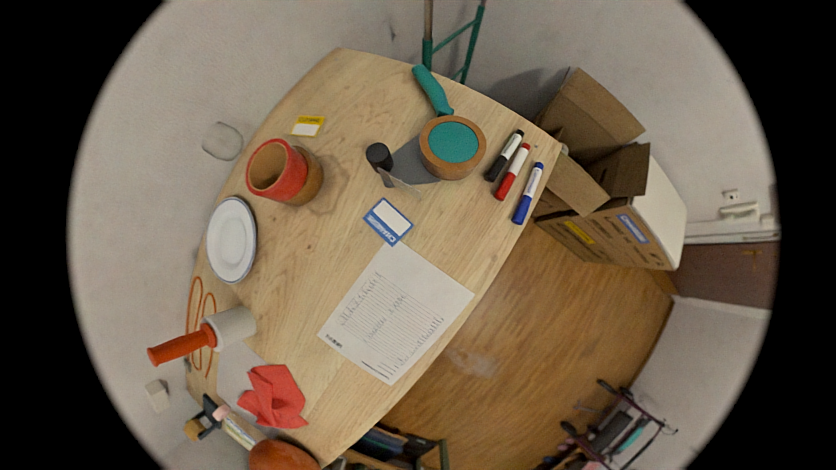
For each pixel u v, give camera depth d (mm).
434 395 1056
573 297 1086
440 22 531
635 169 441
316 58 342
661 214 432
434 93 298
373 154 278
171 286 260
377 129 335
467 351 1073
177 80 103
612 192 513
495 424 1037
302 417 305
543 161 332
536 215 1051
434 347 316
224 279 304
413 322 318
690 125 231
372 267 323
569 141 718
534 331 1076
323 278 322
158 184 168
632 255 626
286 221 327
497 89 777
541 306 1084
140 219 145
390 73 343
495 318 1083
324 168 332
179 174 210
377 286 321
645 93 308
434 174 319
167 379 212
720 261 343
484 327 1080
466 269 323
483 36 523
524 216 308
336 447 300
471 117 337
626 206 454
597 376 1047
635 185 427
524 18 362
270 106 338
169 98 109
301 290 321
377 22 380
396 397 311
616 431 528
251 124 323
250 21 137
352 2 262
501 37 490
